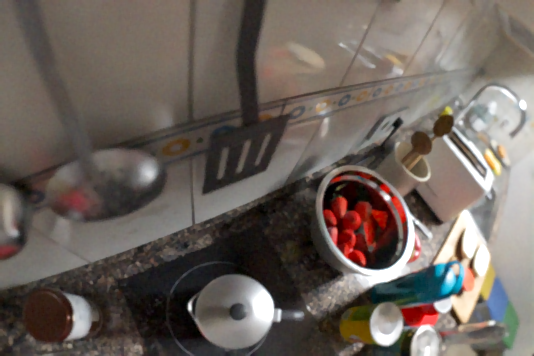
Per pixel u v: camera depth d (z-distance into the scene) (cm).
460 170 42.0
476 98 53.9
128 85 14.2
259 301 23.9
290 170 41.8
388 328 27.1
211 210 38.9
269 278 40.5
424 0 19.0
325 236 34.1
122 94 14.5
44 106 11.8
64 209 15.7
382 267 34.3
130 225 29.9
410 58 29.8
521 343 56.0
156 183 19.3
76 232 24.7
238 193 38.5
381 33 21.4
